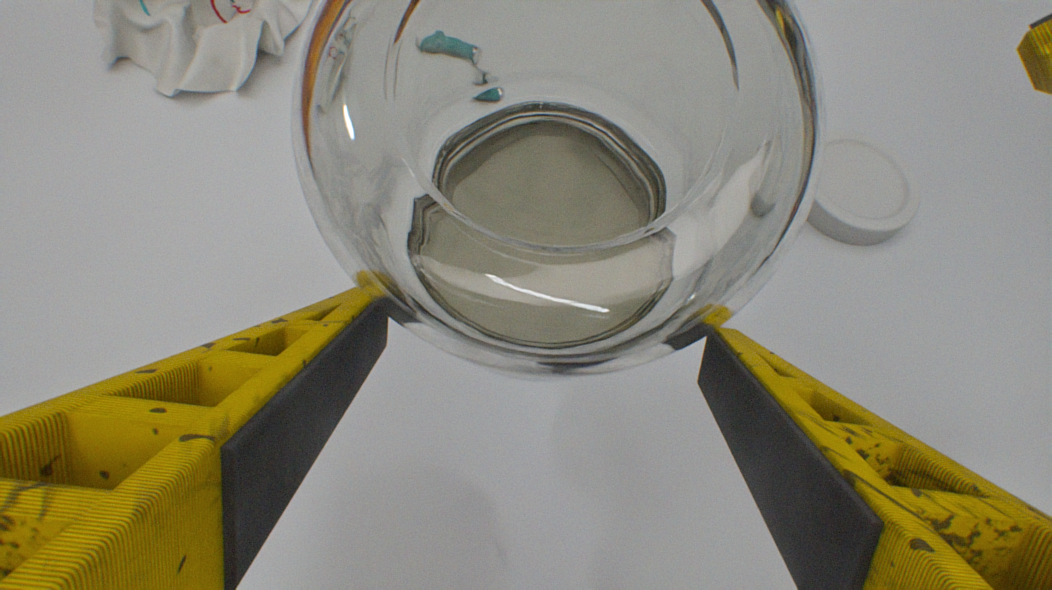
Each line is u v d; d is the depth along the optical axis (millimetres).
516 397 261
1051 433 283
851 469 57
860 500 53
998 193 346
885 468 66
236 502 51
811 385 79
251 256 276
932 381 288
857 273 310
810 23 394
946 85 382
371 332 90
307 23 343
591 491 247
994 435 279
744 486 255
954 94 379
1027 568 52
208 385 64
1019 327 307
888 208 314
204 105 310
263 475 56
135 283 264
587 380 268
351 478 239
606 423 260
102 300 259
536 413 259
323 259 279
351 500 235
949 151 357
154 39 307
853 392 280
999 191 347
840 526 55
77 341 250
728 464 259
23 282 259
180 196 285
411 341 267
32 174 282
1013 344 302
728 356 89
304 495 234
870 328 297
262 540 58
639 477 252
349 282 276
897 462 65
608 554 237
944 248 324
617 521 243
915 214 313
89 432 51
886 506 51
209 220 282
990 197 344
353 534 230
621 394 267
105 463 52
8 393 238
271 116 312
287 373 63
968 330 303
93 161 288
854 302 302
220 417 52
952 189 344
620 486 249
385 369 260
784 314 295
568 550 236
